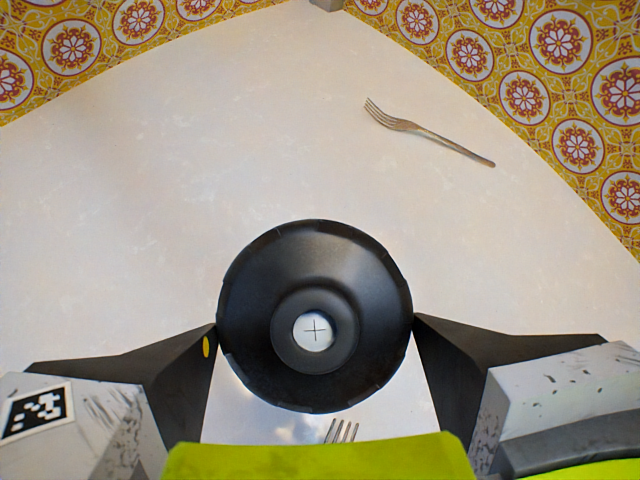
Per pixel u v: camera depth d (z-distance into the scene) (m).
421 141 0.481
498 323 0.371
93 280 0.334
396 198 0.429
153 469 0.063
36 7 0.347
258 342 0.115
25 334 0.295
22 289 0.315
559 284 0.406
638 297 0.417
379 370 0.116
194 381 0.097
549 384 0.058
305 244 0.118
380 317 0.116
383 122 0.488
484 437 0.065
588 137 0.427
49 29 0.371
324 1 0.608
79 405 0.058
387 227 0.409
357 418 0.311
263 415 0.302
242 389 0.310
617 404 0.058
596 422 0.057
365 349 0.115
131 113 0.443
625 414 0.058
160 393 0.074
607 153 0.415
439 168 0.463
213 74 0.495
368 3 0.585
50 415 0.054
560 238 0.441
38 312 0.308
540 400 0.056
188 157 0.419
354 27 0.605
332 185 0.425
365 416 0.313
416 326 0.123
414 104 0.517
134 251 0.356
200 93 0.473
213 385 0.308
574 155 0.462
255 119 0.460
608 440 0.053
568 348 0.072
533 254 0.421
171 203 0.387
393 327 0.116
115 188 0.387
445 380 0.092
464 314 0.372
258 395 0.117
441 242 0.409
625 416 0.058
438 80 0.560
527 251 0.422
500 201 0.453
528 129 0.505
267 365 0.114
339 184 0.428
